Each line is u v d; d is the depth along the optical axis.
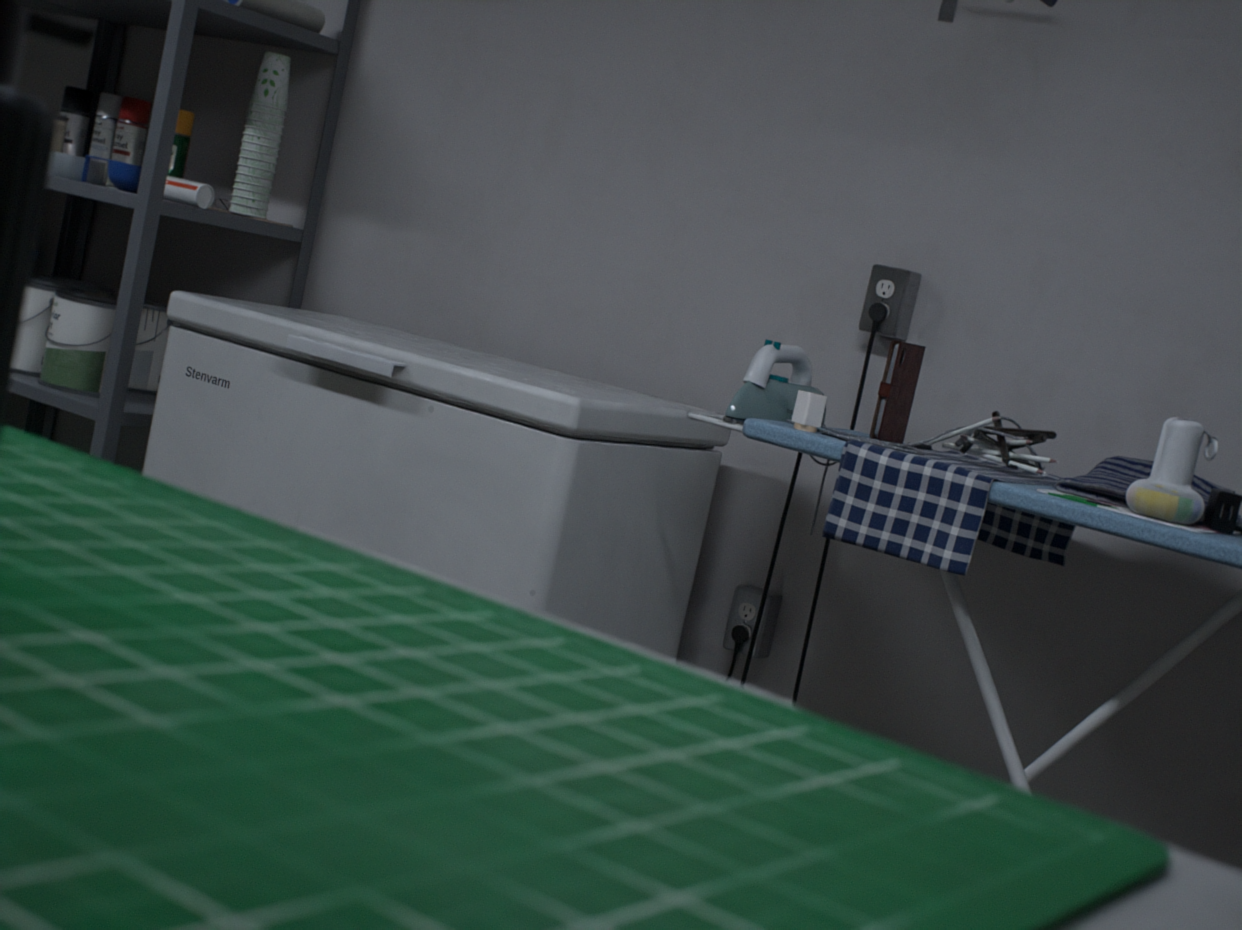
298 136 3.840
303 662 0.395
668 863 0.311
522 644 0.463
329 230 3.783
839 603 3.090
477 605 0.501
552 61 3.465
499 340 3.521
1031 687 2.894
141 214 3.412
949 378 2.987
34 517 0.489
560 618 2.802
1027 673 2.898
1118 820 2.809
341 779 0.318
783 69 3.179
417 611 0.476
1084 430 2.855
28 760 0.292
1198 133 2.766
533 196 3.483
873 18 3.082
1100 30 2.857
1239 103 2.732
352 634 0.432
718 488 3.232
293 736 0.338
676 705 0.433
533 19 3.494
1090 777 2.835
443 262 3.606
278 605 0.446
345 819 0.297
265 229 3.671
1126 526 2.319
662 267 3.311
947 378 2.989
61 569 0.434
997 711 2.569
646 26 3.345
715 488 3.236
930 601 2.996
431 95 3.634
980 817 0.390
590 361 3.397
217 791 0.297
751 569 3.190
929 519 2.469
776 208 3.180
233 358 3.118
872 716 3.050
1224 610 2.452
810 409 2.619
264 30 3.554
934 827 0.373
